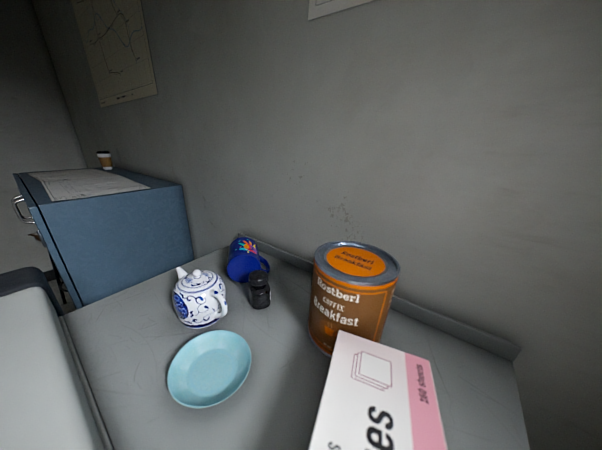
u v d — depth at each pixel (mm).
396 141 381
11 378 231
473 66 297
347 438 199
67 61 1403
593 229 274
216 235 873
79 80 1366
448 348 372
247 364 322
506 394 306
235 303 464
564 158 272
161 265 950
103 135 1395
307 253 592
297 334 393
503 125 296
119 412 277
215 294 375
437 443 197
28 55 1554
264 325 410
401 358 273
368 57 370
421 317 422
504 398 301
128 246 827
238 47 531
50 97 1684
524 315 342
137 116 1000
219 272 569
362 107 399
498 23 273
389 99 369
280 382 315
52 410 205
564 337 321
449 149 339
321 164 485
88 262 743
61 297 1673
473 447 252
